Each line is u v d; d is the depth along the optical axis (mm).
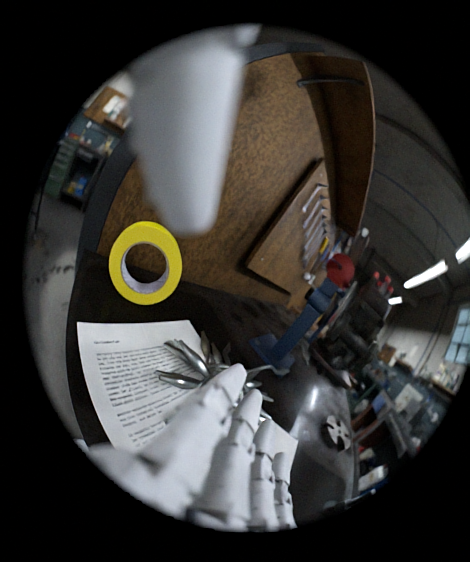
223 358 246
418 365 1008
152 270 291
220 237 385
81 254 136
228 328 347
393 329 2845
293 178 431
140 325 166
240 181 320
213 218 335
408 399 748
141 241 156
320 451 132
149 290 197
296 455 118
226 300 481
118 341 117
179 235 297
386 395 1099
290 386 294
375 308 248
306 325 342
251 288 666
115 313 140
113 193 145
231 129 217
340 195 737
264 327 515
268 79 146
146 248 254
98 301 122
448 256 614
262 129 253
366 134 260
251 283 641
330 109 275
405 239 1467
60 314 305
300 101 228
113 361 93
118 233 190
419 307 1883
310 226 641
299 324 351
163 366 147
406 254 1832
